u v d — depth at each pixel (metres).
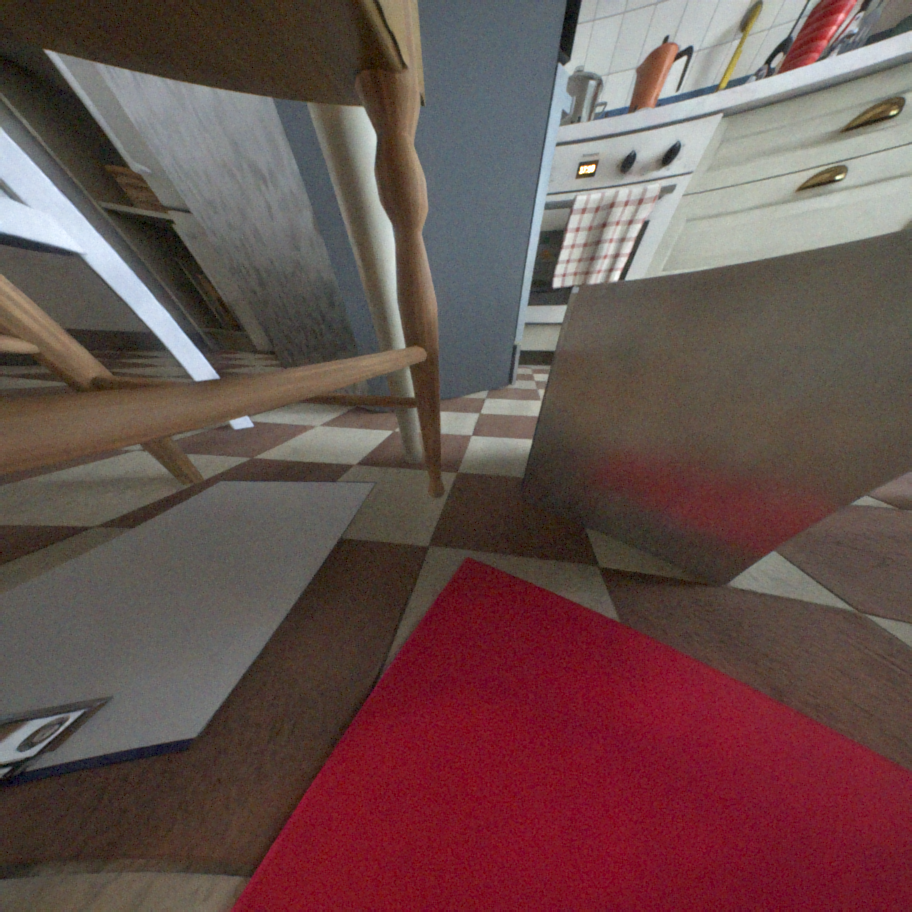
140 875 0.179
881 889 0.181
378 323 0.362
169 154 0.822
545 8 0.665
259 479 0.475
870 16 1.335
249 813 0.186
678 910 0.168
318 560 0.317
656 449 0.269
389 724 0.204
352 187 0.291
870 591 0.316
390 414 0.809
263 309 0.990
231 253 0.909
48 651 0.258
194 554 0.330
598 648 0.242
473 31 0.601
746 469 0.239
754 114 1.110
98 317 1.514
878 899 0.179
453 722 0.204
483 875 0.169
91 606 0.286
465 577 0.296
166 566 0.318
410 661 0.231
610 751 0.198
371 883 0.168
